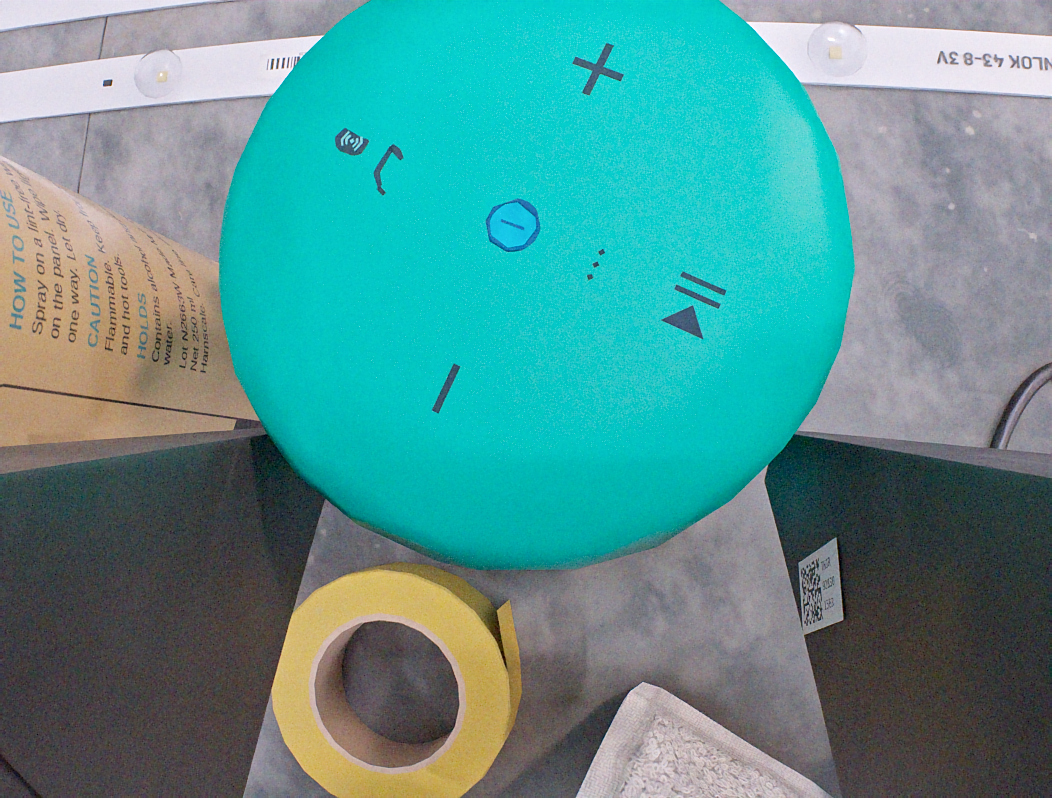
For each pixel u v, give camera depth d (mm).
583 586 194
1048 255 182
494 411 87
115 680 63
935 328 185
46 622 54
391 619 182
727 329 84
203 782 80
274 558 105
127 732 65
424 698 198
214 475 85
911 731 72
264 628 101
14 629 50
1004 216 184
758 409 83
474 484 87
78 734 57
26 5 234
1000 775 56
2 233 97
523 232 88
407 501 88
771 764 179
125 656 65
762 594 187
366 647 201
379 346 89
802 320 83
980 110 187
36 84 230
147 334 129
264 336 92
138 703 67
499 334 87
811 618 104
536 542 86
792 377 83
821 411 188
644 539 87
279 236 93
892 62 190
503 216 88
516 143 89
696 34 87
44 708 53
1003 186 185
